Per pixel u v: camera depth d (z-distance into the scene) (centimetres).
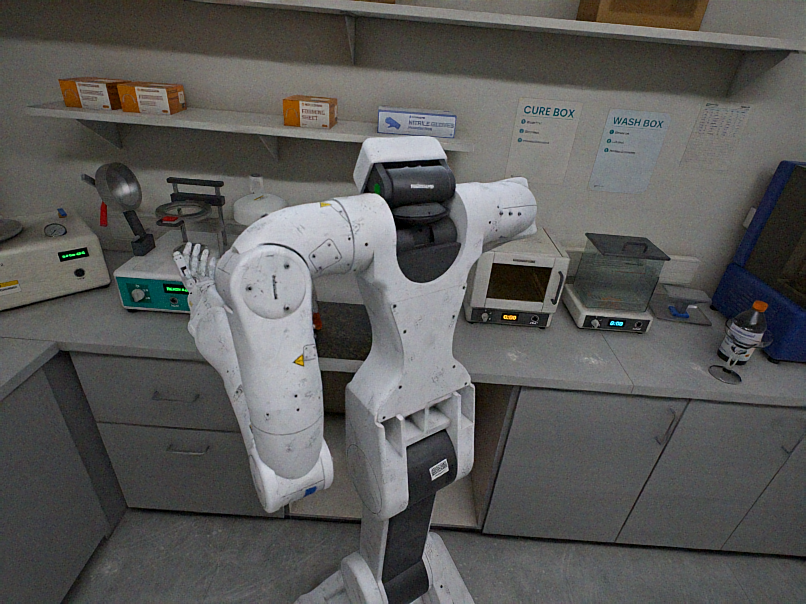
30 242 135.2
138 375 134.9
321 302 155.6
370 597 95.0
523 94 147.4
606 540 170.3
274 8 135.8
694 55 140.5
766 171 157.8
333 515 170.6
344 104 150.4
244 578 159.3
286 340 50.7
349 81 146.9
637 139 153.4
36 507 126.6
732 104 147.1
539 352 139.8
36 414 123.9
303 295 52.2
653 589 166.9
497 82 145.8
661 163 157.4
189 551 166.1
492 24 121.3
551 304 144.3
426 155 63.3
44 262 136.9
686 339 153.3
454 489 184.8
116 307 143.7
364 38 140.6
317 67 145.0
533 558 173.7
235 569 161.8
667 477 151.6
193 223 168.9
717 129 151.1
